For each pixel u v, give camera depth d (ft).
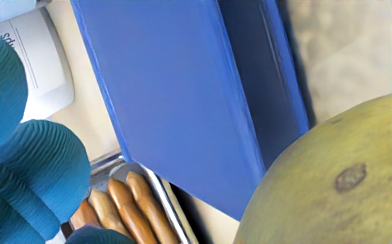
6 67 0.168
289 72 0.431
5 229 0.192
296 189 0.195
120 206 0.820
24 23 1.178
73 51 1.136
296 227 0.178
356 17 0.358
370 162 0.173
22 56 1.154
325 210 0.171
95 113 1.175
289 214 0.186
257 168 0.429
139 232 0.794
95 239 0.231
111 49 0.620
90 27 0.666
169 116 0.536
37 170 0.202
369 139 0.183
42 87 1.198
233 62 0.399
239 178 0.450
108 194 0.836
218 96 0.424
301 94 0.433
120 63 0.610
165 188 0.784
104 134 1.177
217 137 0.455
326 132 0.214
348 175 0.175
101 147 1.261
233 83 0.408
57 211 0.208
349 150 0.186
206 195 0.537
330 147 0.198
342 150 0.190
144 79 0.559
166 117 0.545
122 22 0.550
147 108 0.588
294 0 0.407
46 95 1.220
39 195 0.202
